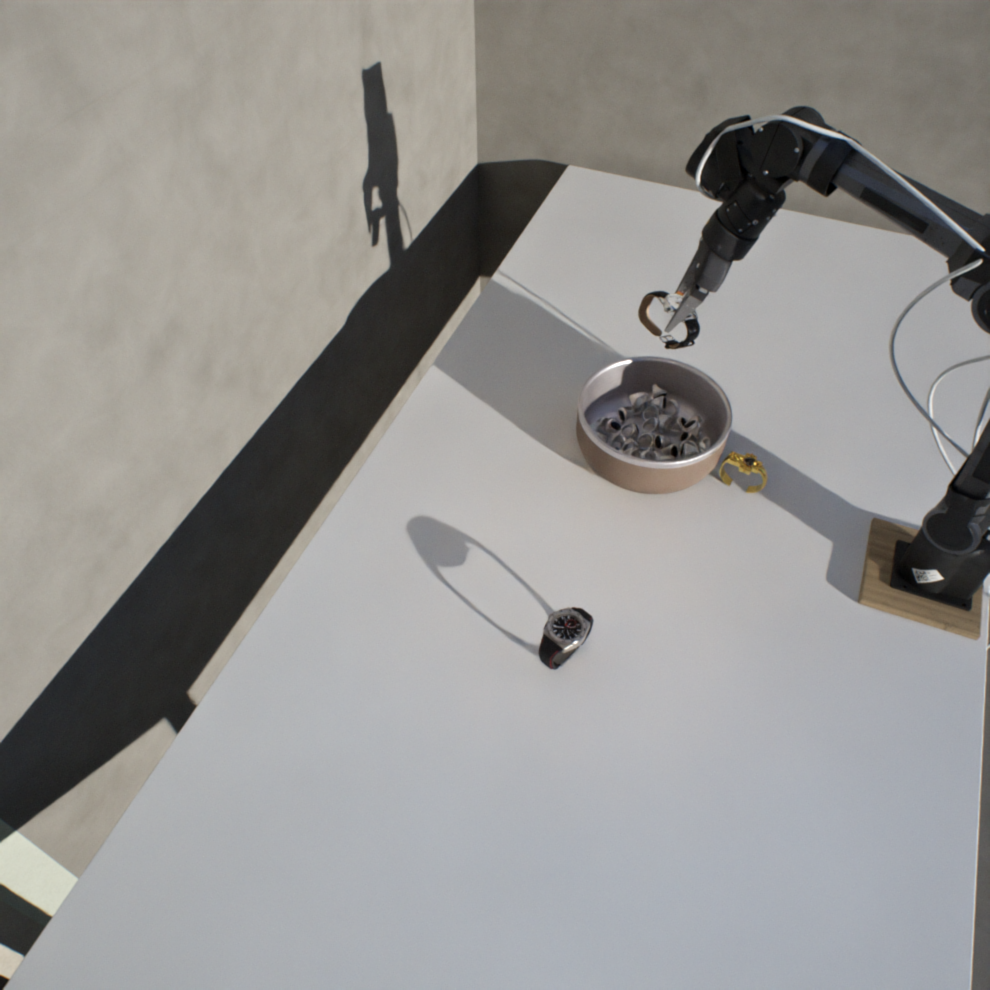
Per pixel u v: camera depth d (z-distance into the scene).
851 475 1.201
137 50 0.901
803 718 0.966
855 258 1.533
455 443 1.242
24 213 0.831
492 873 0.860
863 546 1.121
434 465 1.215
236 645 1.489
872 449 1.233
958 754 0.939
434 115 1.602
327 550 1.119
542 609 1.060
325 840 0.881
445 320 1.966
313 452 1.546
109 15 0.855
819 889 0.849
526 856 0.870
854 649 1.023
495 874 0.859
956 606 1.045
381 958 0.811
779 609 1.059
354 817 0.896
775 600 1.068
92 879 0.857
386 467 1.212
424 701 0.981
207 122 1.033
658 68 1.573
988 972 1.493
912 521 1.148
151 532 1.168
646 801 0.906
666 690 0.989
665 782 0.919
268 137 1.153
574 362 1.355
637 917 0.833
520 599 1.069
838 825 0.890
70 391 0.954
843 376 1.333
